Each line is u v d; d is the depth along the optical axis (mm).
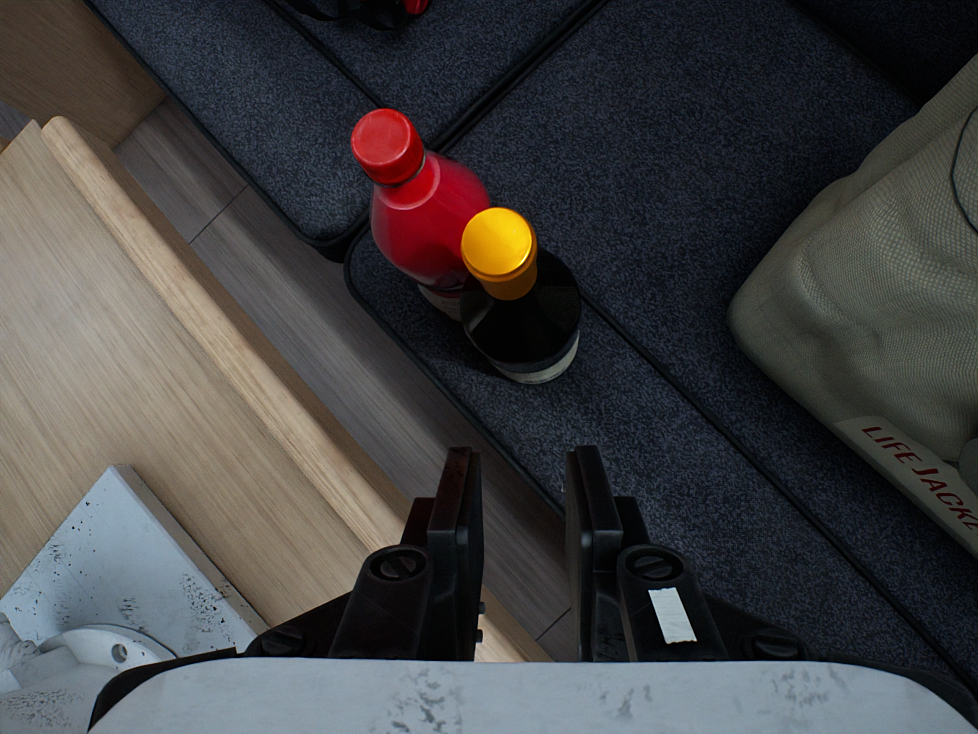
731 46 553
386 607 89
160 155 1161
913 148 326
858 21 543
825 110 534
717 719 57
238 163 643
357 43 610
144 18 663
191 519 291
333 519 281
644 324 530
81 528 280
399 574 99
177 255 301
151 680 66
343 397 1036
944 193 214
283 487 287
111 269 318
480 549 137
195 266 313
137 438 301
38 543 300
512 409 540
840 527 483
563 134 566
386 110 279
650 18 573
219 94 631
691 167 539
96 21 957
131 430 302
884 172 360
